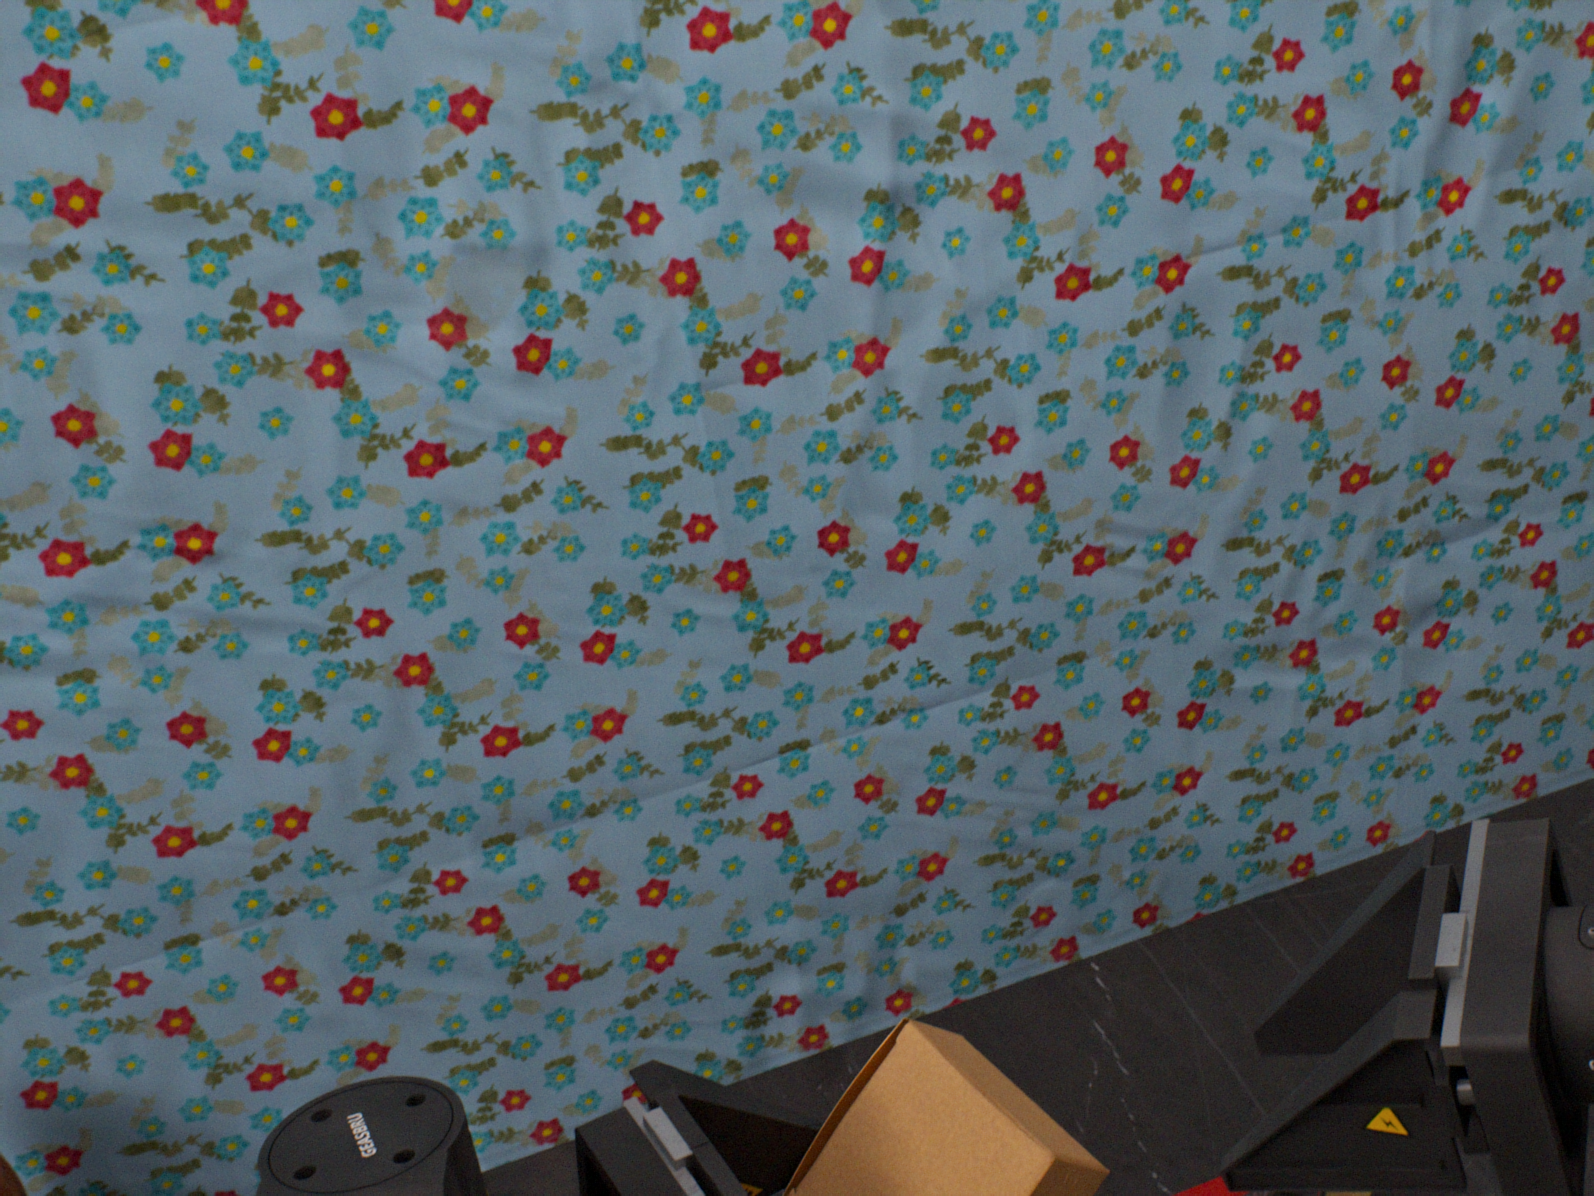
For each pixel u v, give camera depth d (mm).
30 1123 986
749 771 1030
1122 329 975
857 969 1125
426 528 901
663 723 997
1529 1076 541
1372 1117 594
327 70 789
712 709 1003
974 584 1021
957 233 919
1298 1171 611
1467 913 588
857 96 870
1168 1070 1104
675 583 960
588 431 904
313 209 814
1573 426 1108
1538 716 1215
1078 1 883
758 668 1001
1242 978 1154
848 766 1051
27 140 764
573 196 848
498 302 860
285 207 809
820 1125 738
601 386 896
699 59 838
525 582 932
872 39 859
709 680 994
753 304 901
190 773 921
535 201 844
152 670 889
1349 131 964
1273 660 1117
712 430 926
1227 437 1030
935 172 900
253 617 893
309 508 877
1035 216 928
